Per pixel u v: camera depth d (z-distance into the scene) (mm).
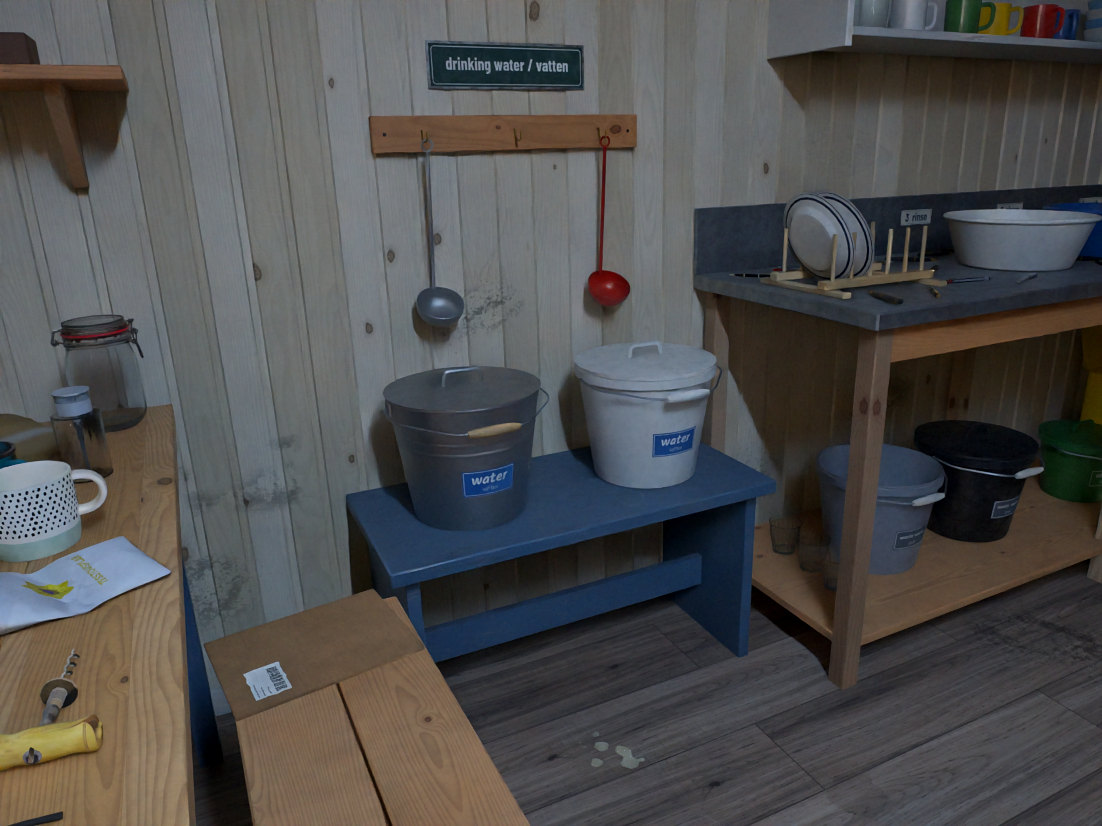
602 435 1706
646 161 1836
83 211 1386
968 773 1519
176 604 785
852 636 1727
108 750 589
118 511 1000
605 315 1900
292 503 1688
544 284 1807
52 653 709
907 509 1912
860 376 1566
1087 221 1811
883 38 1747
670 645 1945
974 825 1402
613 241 1855
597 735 1650
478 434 1415
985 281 1768
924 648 1903
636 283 1913
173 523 962
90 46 1321
